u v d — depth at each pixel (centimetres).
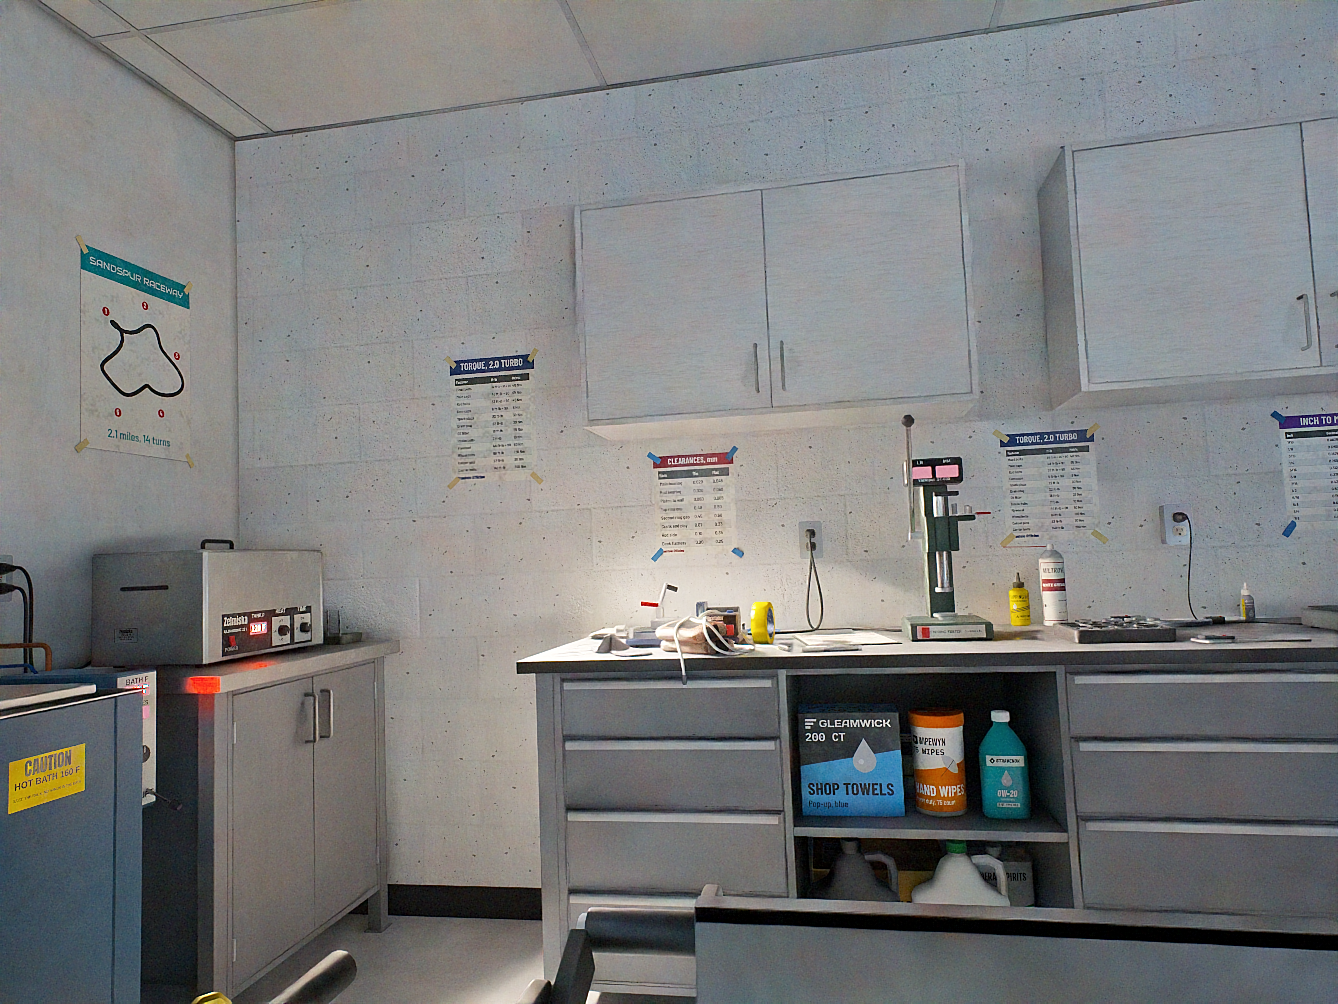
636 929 55.8
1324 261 221.7
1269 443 250.8
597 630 284.4
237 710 218.6
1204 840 185.0
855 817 206.5
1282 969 47.0
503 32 261.9
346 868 261.8
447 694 292.8
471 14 252.9
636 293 255.0
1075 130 265.7
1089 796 189.6
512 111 300.8
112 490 257.8
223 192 312.8
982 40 272.5
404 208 306.4
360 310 307.2
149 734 201.7
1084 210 233.0
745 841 202.6
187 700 213.0
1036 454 262.0
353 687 270.3
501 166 300.4
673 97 290.2
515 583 290.6
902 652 197.0
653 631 232.3
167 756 217.4
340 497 304.5
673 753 207.0
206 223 303.2
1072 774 191.3
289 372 311.0
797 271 246.5
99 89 261.9
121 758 183.9
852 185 245.0
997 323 266.6
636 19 258.2
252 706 224.1
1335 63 253.5
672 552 280.9
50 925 166.4
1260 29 257.8
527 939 268.3
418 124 307.2
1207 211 227.4
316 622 273.4
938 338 238.1
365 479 303.1
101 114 262.0
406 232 305.7
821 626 271.1
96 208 258.1
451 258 301.9
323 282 310.6
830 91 280.5
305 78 282.3
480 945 265.5
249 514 310.7
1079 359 231.0
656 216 255.2
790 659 199.0
